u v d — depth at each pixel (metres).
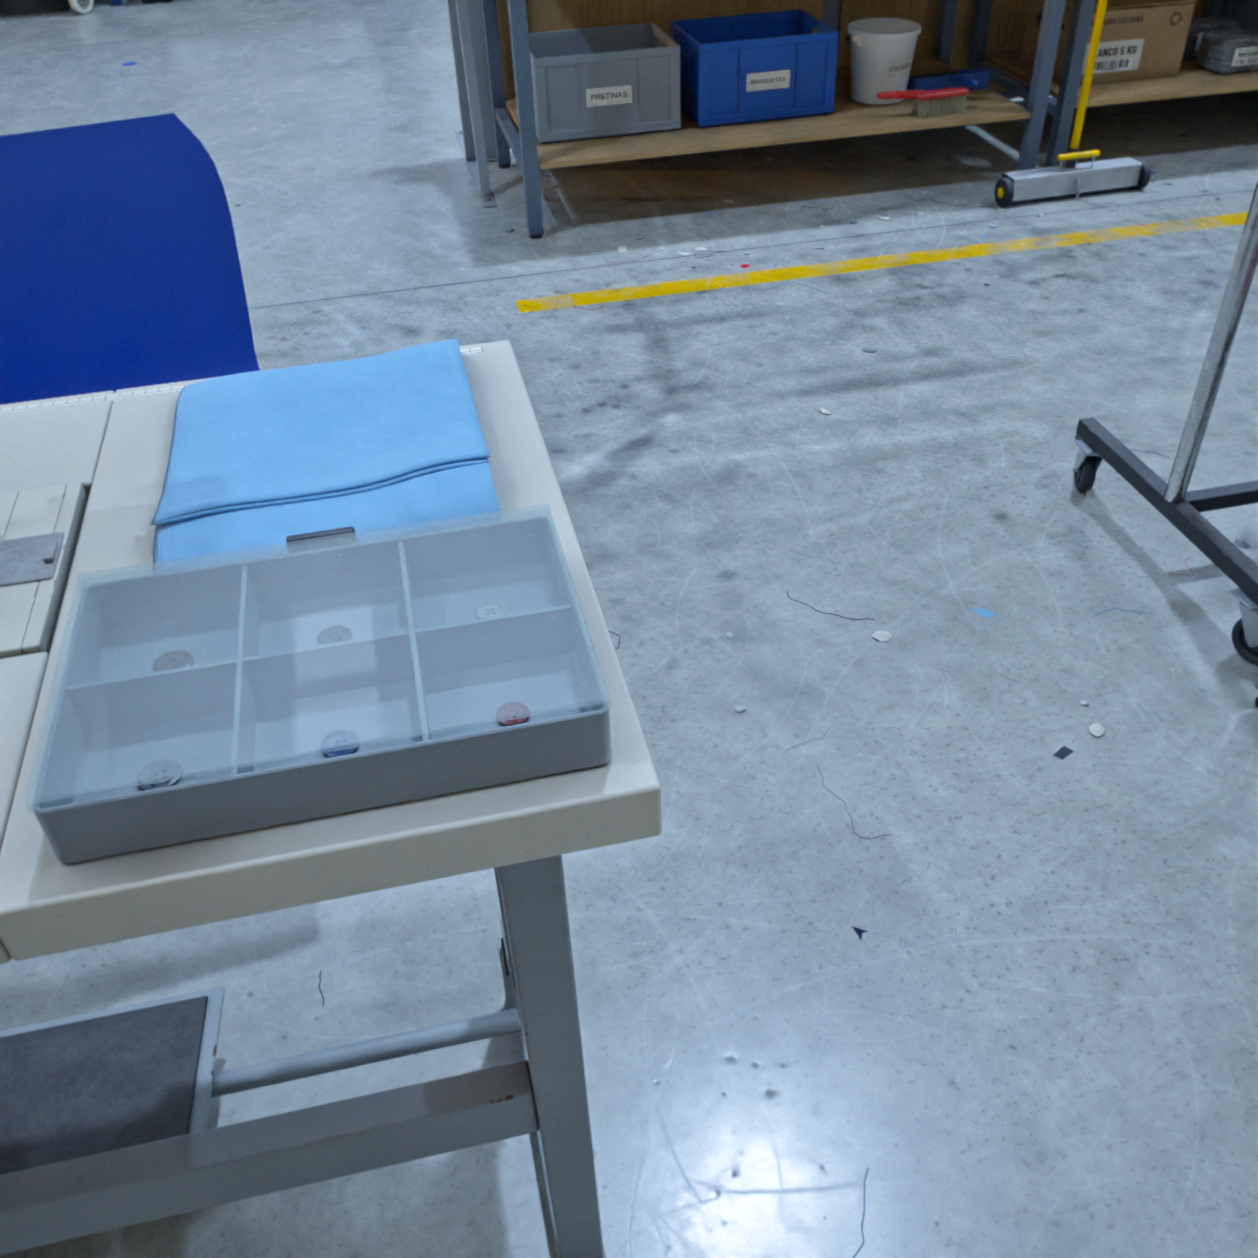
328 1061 1.205
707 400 2.473
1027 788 1.592
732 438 2.347
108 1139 1.108
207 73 4.771
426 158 3.808
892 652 1.821
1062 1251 1.126
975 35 3.779
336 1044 1.325
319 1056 1.207
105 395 0.929
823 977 1.372
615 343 2.700
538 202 3.160
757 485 2.208
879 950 1.399
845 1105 1.249
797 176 3.555
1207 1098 1.241
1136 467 1.961
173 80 4.702
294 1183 0.890
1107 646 1.816
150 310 1.493
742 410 2.435
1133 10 3.410
